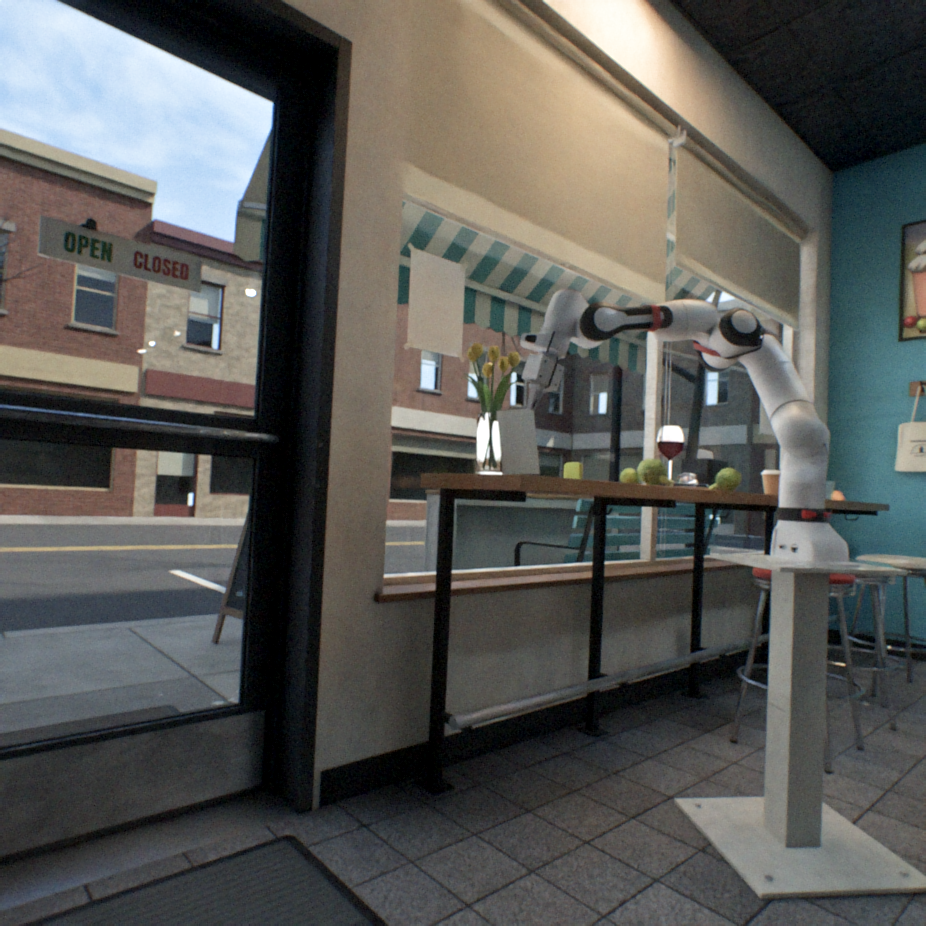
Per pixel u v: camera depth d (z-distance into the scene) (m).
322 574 1.732
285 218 1.831
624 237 2.828
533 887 1.413
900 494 3.926
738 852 1.568
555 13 2.399
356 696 1.810
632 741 2.318
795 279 4.115
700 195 3.289
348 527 1.793
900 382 3.962
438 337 2.202
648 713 2.645
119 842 1.502
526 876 1.454
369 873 1.438
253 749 1.768
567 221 2.562
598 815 1.755
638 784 1.962
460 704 2.075
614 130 2.786
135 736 1.565
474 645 2.116
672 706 2.744
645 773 2.045
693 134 3.142
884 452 4.005
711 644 3.205
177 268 1.644
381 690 1.868
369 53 1.834
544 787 1.915
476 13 2.234
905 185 4.003
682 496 2.149
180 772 1.636
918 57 3.214
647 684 2.804
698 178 3.277
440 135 2.119
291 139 1.843
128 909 1.266
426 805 1.770
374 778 1.844
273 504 1.810
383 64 1.867
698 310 1.734
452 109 2.155
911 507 3.878
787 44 3.169
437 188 2.111
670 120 3.036
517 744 2.245
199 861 1.451
